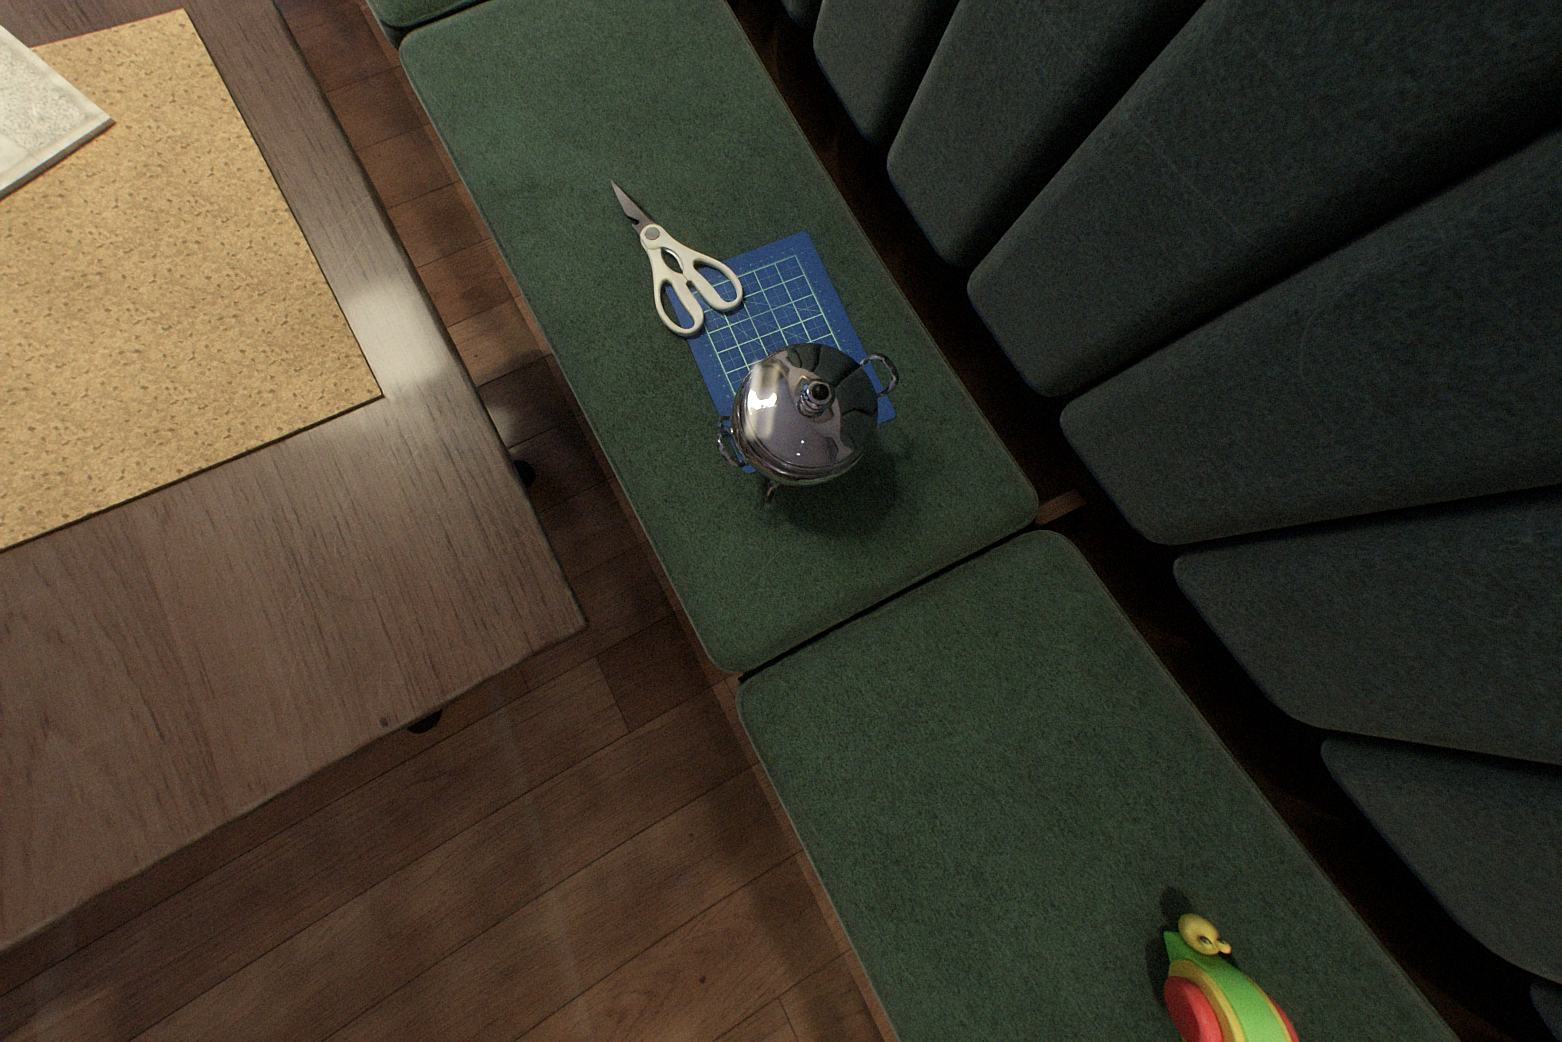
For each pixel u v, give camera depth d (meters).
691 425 0.779
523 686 1.152
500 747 1.131
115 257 0.496
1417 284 0.432
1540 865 0.552
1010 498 0.763
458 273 1.326
